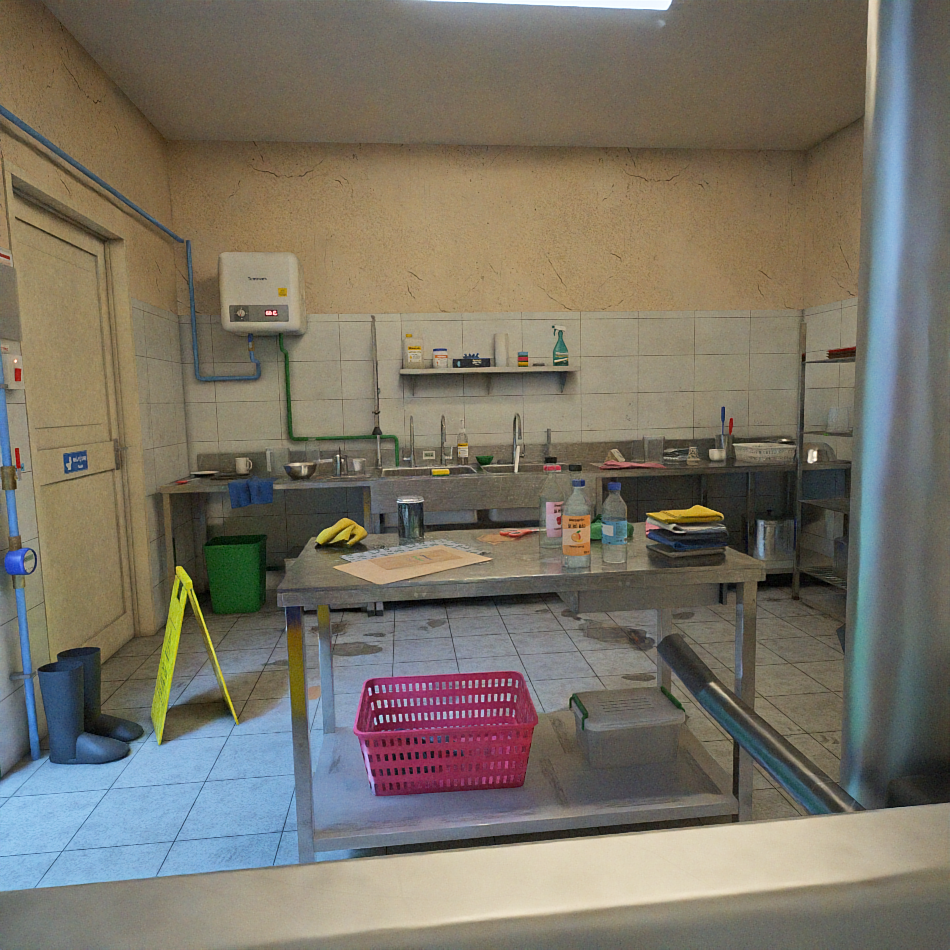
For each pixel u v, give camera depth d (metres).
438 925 0.056
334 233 4.242
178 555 4.031
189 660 3.225
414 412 4.409
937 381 0.111
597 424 4.550
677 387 4.583
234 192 4.153
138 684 2.958
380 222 4.265
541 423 4.508
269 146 4.147
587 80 3.446
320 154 4.184
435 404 4.418
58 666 2.344
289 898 0.060
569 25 2.933
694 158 4.438
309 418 4.340
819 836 0.066
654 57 3.228
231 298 3.870
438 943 0.055
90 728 2.433
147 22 2.836
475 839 1.862
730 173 4.474
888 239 0.114
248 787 2.141
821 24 2.972
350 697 2.779
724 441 4.468
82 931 0.056
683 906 0.058
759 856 0.064
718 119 3.973
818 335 4.454
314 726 2.536
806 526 4.661
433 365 4.282
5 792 2.145
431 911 0.058
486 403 4.454
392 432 4.407
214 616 3.891
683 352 4.563
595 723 1.874
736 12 2.863
